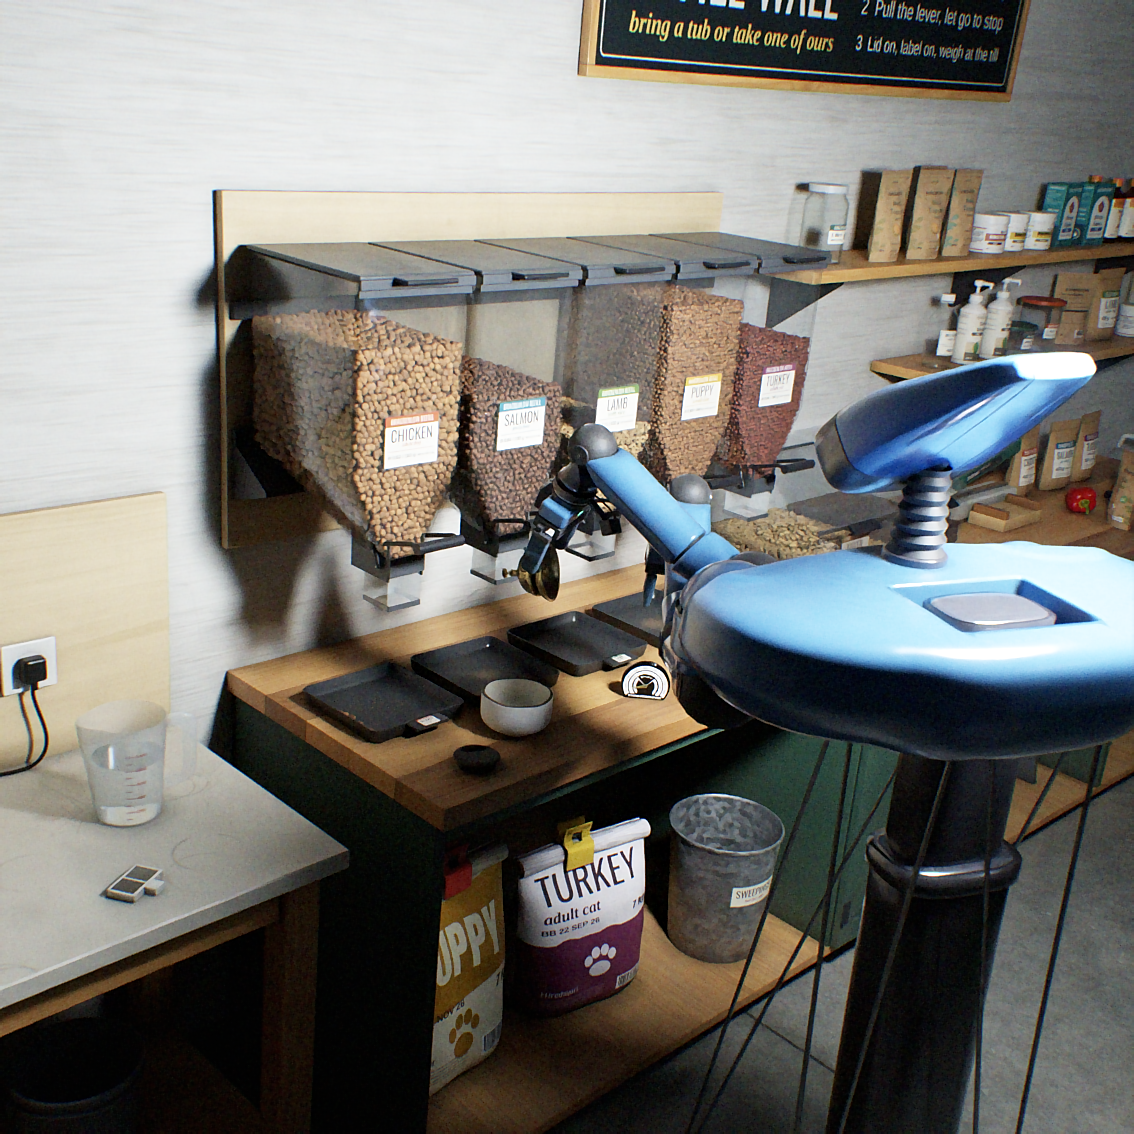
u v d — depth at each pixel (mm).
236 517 2417
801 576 1619
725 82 2924
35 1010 1865
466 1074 2732
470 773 2237
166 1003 2566
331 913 2443
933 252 3368
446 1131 2590
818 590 1581
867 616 1517
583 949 2876
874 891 1701
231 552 2459
